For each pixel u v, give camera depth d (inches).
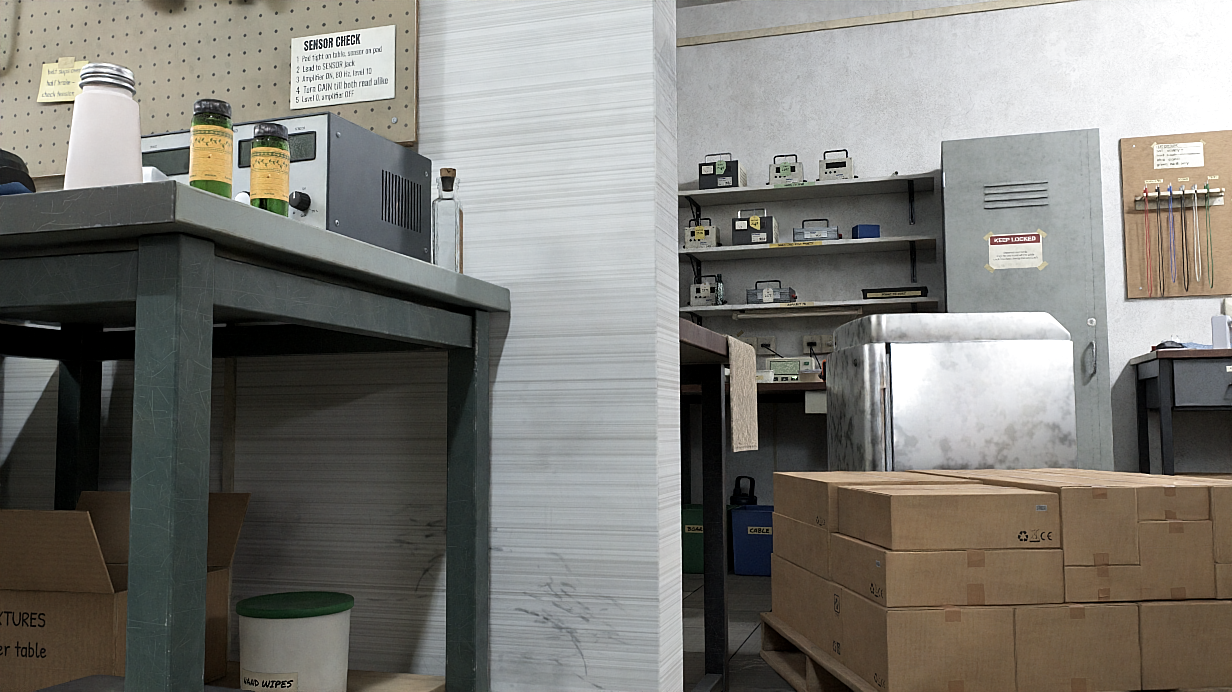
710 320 194.32
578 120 51.44
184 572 29.55
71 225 29.34
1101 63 177.36
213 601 49.05
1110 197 175.42
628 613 48.88
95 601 42.92
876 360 125.23
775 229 185.84
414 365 53.15
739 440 72.38
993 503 77.65
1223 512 79.15
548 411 50.80
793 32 192.97
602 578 49.38
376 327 40.65
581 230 50.98
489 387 51.82
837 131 189.85
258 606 44.00
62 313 50.75
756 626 125.67
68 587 43.05
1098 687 76.10
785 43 193.91
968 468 123.75
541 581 50.28
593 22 51.59
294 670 42.90
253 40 56.31
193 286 30.25
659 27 51.58
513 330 51.66
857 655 81.33
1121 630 76.57
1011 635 75.78
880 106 187.88
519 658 50.32
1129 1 176.76
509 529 50.96
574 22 51.89
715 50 197.83
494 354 51.87
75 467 55.63
